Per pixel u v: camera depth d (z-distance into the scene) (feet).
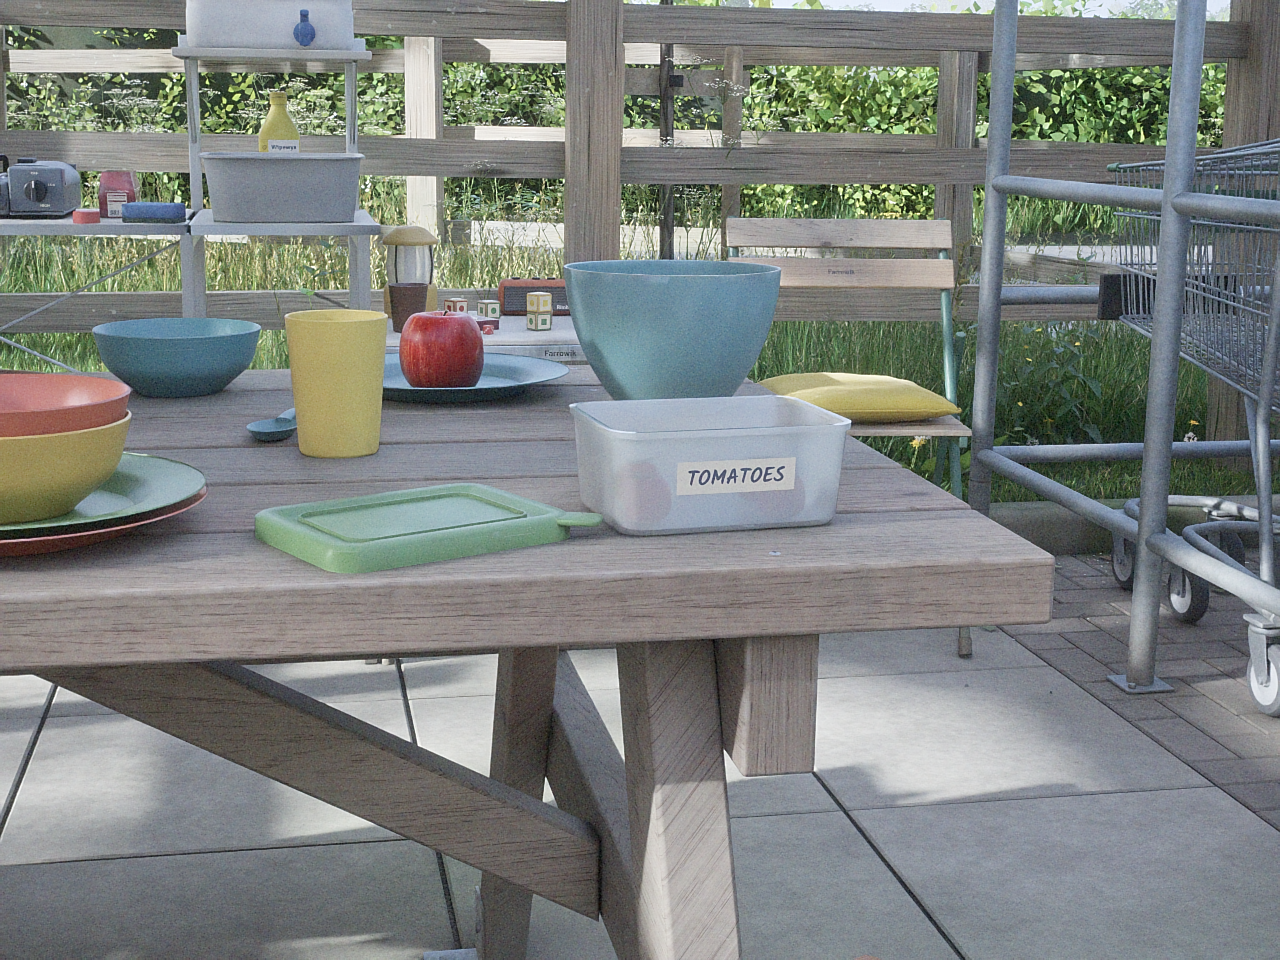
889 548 3.371
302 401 4.143
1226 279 12.632
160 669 4.570
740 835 8.143
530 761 5.952
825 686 10.288
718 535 3.455
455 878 7.648
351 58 10.513
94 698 4.552
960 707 9.953
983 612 3.329
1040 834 8.205
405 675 10.384
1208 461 15.522
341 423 4.133
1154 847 8.078
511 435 4.486
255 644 3.069
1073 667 10.711
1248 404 10.344
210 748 4.639
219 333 5.278
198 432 4.466
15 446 3.179
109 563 3.179
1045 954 7.035
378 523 3.358
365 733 4.749
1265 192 11.550
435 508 3.491
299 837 8.051
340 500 3.505
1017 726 9.656
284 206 9.994
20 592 2.983
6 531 3.150
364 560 3.136
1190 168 9.701
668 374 4.661
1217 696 10.209
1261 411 9.682
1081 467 15.129
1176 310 9.854
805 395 10.602
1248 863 7.917
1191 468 15.385
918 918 7.326
